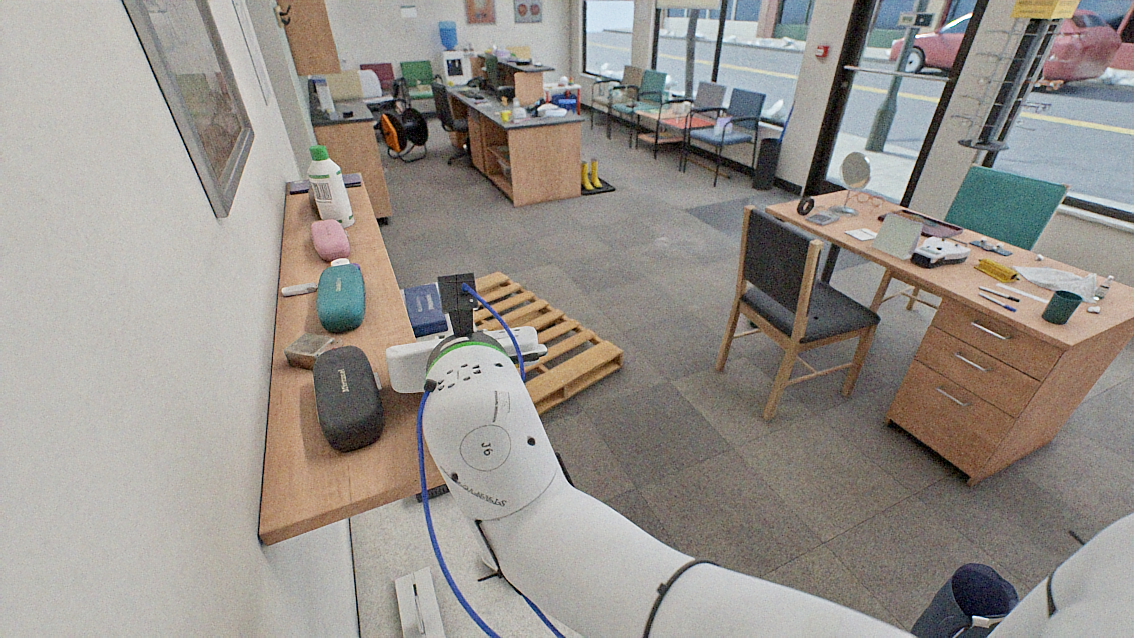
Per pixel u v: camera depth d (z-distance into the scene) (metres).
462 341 0.539
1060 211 3.073
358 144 3.925
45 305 0.264
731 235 4.097
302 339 0.697
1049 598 0.320
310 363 0.676
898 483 2.022
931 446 2.091
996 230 2.574
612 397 2.467
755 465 2.105
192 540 0.354
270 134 1.321
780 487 2.010
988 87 2.976
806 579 1.695
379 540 0.947
